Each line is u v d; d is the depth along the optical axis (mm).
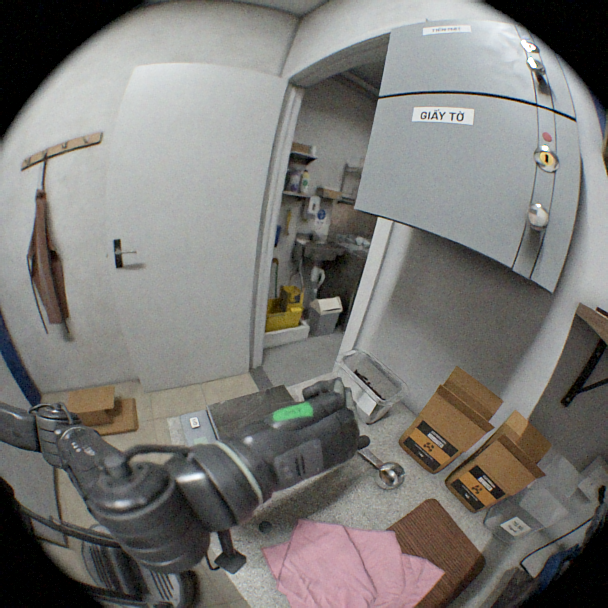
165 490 76
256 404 420
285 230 2106
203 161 813
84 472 71
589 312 130
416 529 249
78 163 478
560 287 218
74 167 472
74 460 81
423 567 168
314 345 2191
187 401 1320
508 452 228
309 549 218
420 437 380
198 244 1030
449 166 189
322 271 2380
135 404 1129
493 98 102
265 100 758
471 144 156
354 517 280
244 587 135
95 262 825
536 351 268
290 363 1901
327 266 2521
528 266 145
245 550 199
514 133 107
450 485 320
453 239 211
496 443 252
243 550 198
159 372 1246
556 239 112
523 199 131
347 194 2250
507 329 320
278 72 766
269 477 123
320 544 226
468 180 176
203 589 334
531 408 269
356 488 334
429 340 475
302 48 576
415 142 212
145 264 911
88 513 370
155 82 412
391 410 524
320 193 1994
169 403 1256
